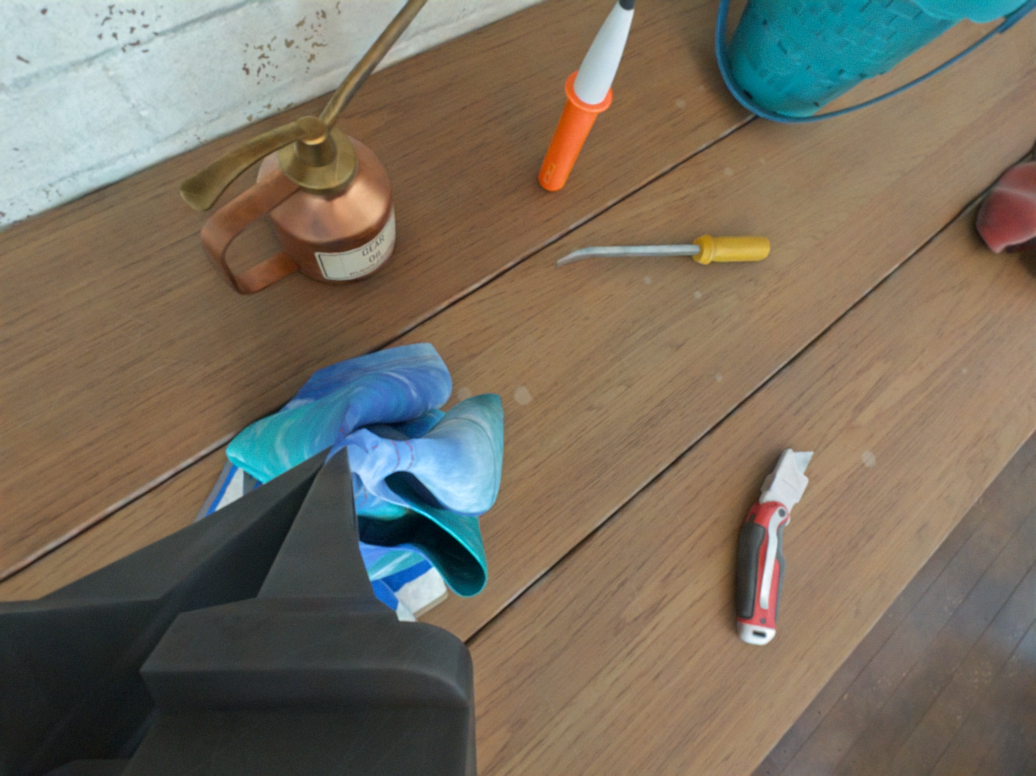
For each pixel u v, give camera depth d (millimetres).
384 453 142
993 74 620
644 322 441
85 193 371
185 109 364
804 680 400
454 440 184
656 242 462
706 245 444
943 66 411
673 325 447
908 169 552
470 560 293
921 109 578
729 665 390
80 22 282
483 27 476
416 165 429
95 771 51
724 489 422
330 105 284
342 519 90
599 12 509
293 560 78
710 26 537
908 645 1395
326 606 56
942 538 456
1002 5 356
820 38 420
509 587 369
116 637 63
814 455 447
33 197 349
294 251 347
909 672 1379
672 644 384
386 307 396
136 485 334
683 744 370
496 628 361
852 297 496
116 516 328
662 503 408
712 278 467
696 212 479
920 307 512
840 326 485
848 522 440
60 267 353
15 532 315
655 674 377
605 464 405
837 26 405
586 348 424
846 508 442
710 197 487
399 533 302
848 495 446
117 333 352
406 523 303
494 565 370
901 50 417
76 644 58
